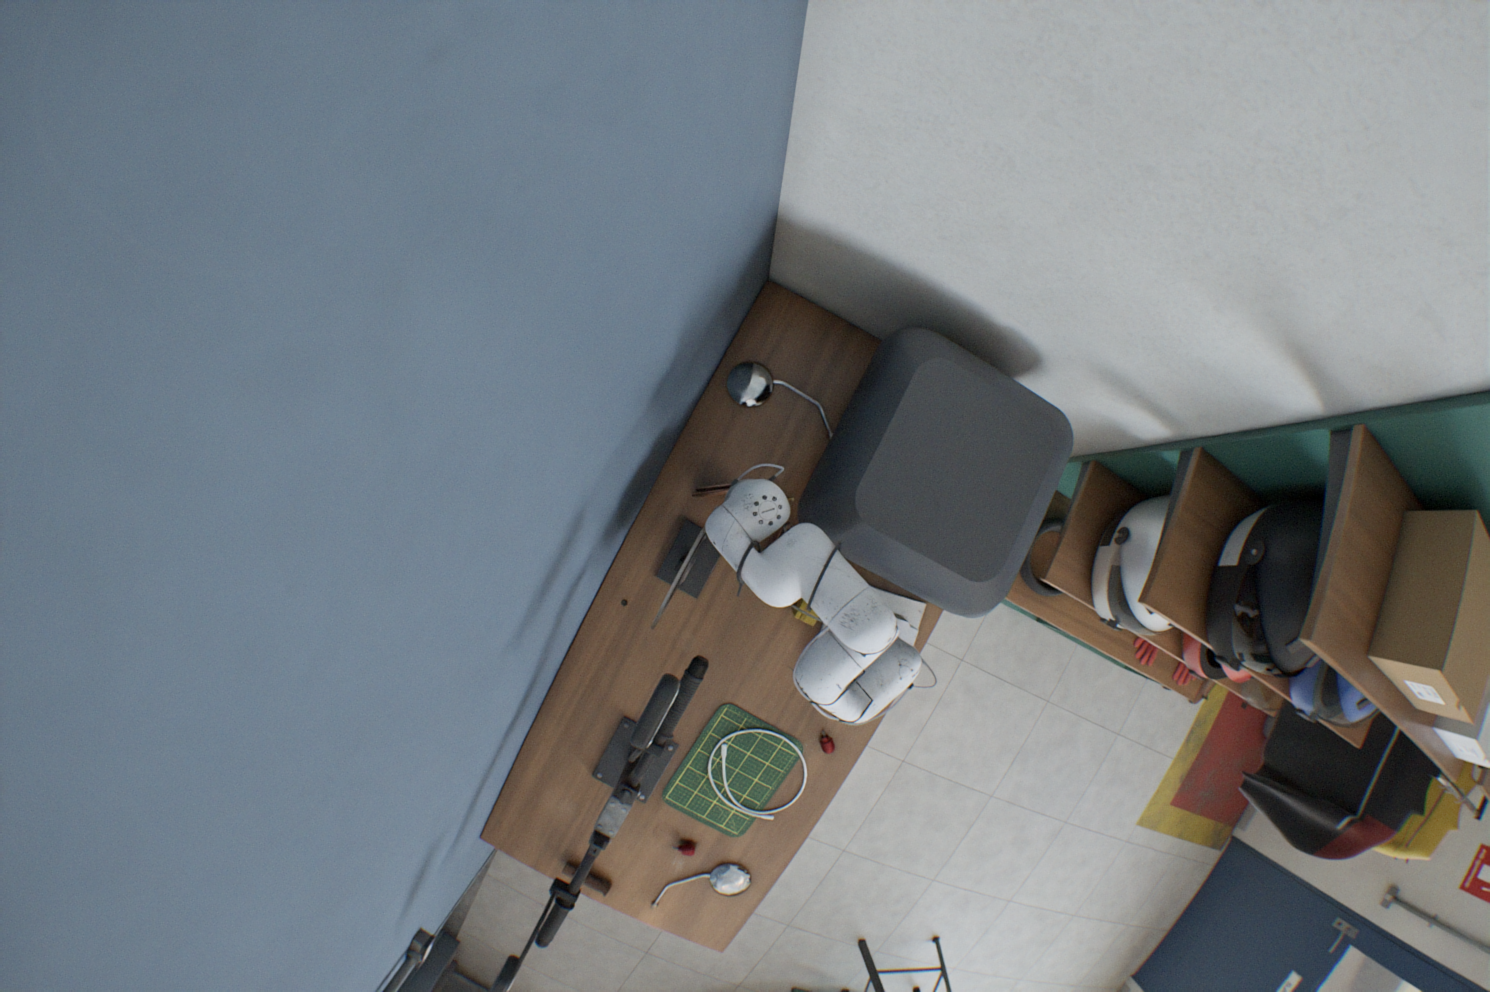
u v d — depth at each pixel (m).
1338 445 0.520
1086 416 1.068
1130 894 2.002
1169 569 0.821
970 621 2.047
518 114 0.230
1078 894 1.999
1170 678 1.554
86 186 0.063
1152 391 0.826
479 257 0.271
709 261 0.727
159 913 0.138
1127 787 2.029
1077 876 2.004
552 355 0.430
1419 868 0.819
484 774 0.936
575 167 0.308
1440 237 0.222
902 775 2.014
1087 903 1.997
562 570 0.824
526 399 0.425
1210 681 1.967
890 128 0.619
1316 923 1.180
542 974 1.927
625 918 1.957
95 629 0.109
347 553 0.275
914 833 2.003
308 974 0.362
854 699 0.917
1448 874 0.643
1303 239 0.369
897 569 0.904
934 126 0.576
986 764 2.023
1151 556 0.975
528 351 0.387
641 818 1.210
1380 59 0.159
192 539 0.155
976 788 2.017
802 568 0.765
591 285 0.429
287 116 0.119
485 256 0.276
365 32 0.125
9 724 0.063
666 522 1.243
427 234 0.222
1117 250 0.590
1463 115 0.122
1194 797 2.031
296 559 0.230
